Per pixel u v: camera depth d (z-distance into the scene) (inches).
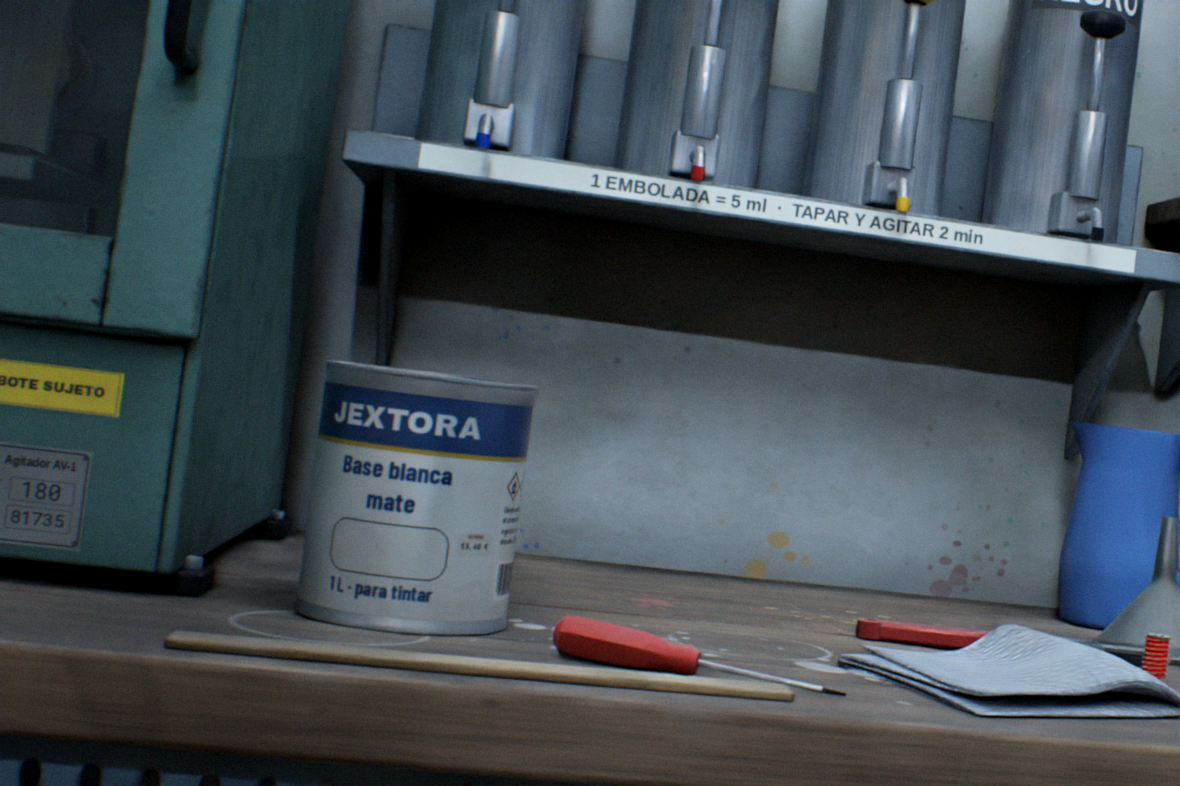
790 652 39.14
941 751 32.12
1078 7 51.61
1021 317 56.33
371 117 51.63
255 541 46.65
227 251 36.42
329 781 30.75
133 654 28.93
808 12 54.79
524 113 47.94
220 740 29.16
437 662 30.86
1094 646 43.32
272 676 29.38
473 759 30.15
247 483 43.11
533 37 48.00
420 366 51.90
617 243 53.32
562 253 52.92
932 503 55.58
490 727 30.22
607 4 53.31
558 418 52.85
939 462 55.64
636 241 53.46
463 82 47.56
